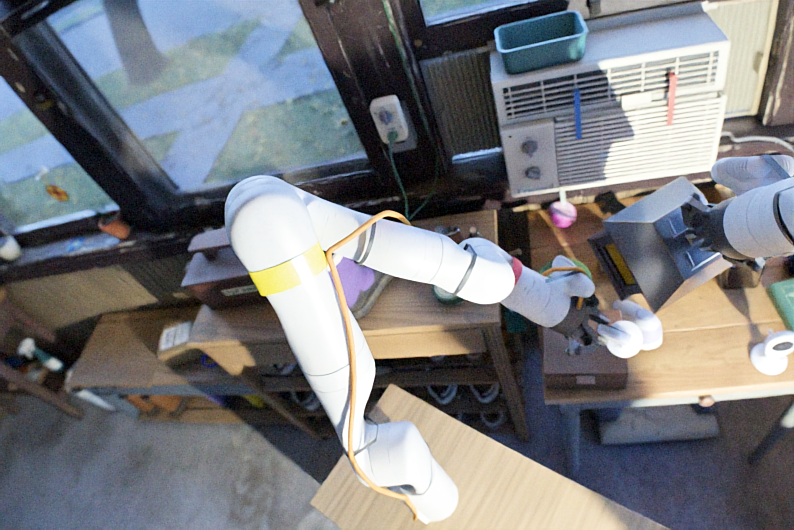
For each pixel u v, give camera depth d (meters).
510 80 0.938
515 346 1.613
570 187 1.108
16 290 2.066
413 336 1.124
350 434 0.615
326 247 0.590
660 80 0.897
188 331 1.721
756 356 0.898
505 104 0.980
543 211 1.342
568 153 1.035
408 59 1.044
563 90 0.941
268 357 1.291
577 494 0.846
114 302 2.033
